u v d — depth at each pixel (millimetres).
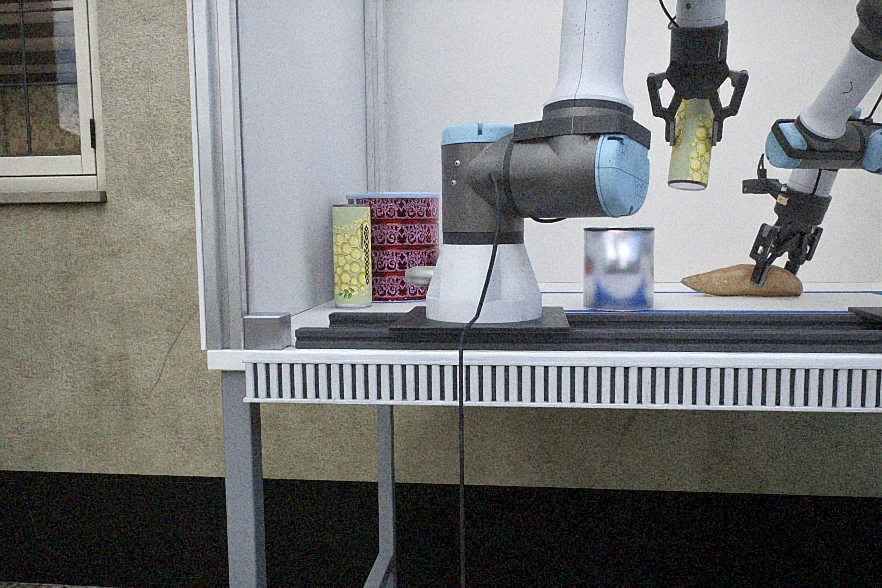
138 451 1901
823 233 1512
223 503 1885
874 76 944
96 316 1879
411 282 868
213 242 777
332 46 1292
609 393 716
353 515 1847
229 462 809
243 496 811
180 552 1912
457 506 1813
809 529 1718
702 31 997
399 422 1812
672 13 1504
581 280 1575
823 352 732
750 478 1725
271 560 1884
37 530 1955
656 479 1751
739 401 704
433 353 763
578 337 756
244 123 788
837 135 1013
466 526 1815
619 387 715
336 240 1138
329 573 1869
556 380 721
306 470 1852
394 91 1581
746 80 1034
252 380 756
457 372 732
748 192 1263
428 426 1804
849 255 1510
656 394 712
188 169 1814
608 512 1770
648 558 1769
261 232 951
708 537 1748
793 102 1495
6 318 1909
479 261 786
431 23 1559
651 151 1534
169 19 1784
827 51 1479
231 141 765
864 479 1694
